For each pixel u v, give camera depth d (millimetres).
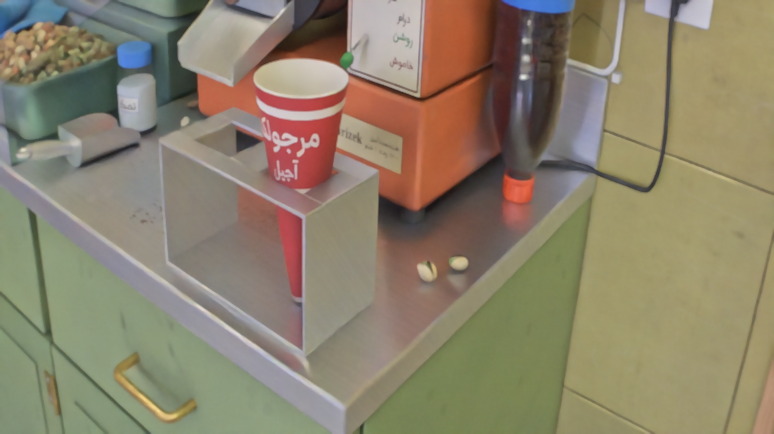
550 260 940
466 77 862
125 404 887
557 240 944
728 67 865
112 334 860
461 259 774
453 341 757
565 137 1010
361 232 680
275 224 832
